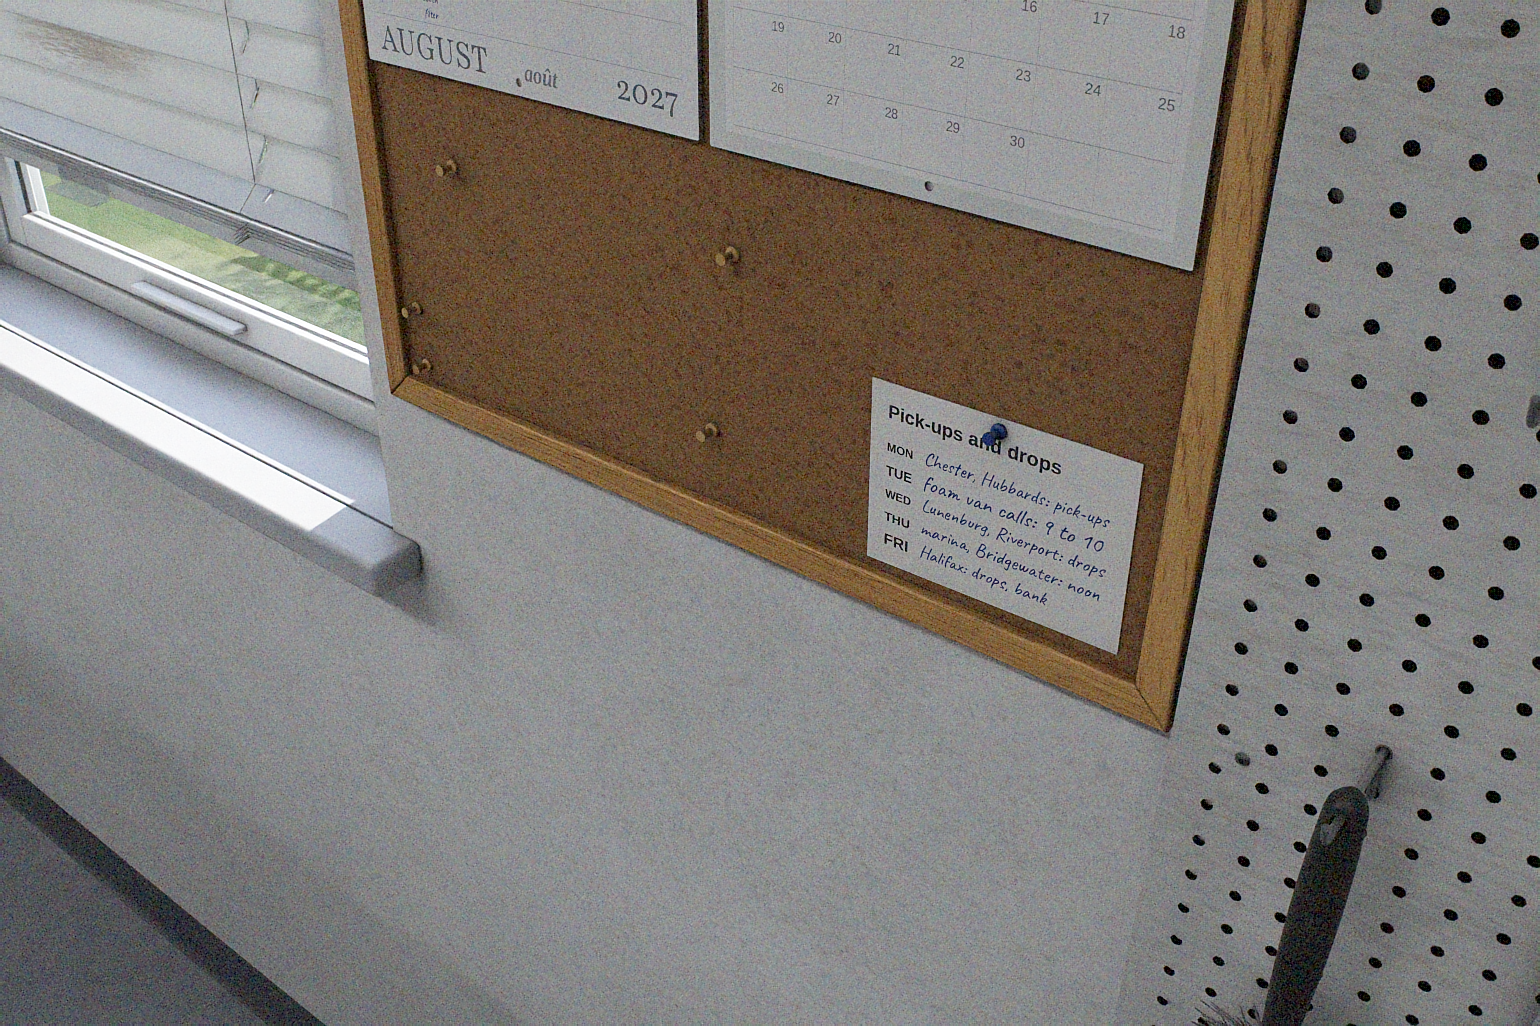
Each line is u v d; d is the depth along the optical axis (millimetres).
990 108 688
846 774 977
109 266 1538
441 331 1035
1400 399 612
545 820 1249
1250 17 592
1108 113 652
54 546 1704
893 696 917
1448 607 637
